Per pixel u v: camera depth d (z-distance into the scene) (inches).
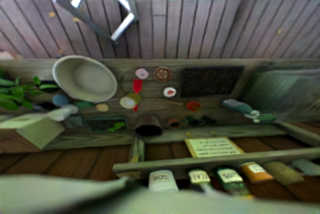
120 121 22.84
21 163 19.99
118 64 16.50
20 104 17.57
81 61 14.73
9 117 20.01
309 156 14.42
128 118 24.71
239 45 43.61
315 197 14.42
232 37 41.40
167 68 16.99
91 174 17.78
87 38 37.53
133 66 16.91
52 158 21.06
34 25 34.05
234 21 38.05
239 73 17.61
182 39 40.35
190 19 36.57
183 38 40.16
